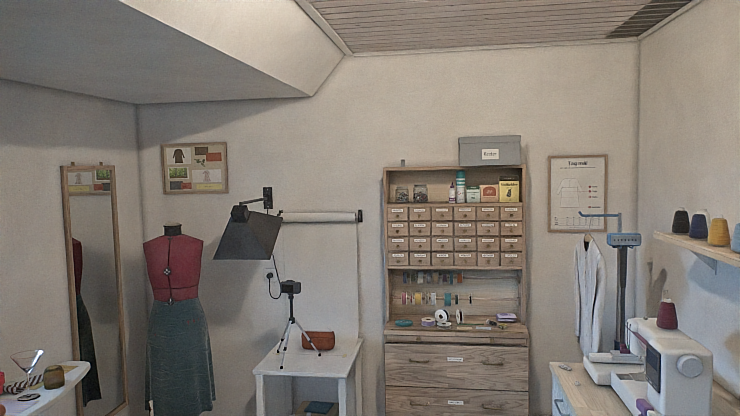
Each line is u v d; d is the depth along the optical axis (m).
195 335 3.120
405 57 3.205
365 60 3.243
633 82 3.024
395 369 3.005
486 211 3.012
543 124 3.116
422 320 3.070
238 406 3.558
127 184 3.389
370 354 3.389
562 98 3.088
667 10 2.463
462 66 3.159
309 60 2.805
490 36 2.894
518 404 2.916
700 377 1.705
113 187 3.209
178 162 3.474
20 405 2.100
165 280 3.061
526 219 3.175
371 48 3.125
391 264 3.120
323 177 3.342
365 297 3.364
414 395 3.001
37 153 2.646
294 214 3.310
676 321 1.878
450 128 3.199
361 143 3.288
